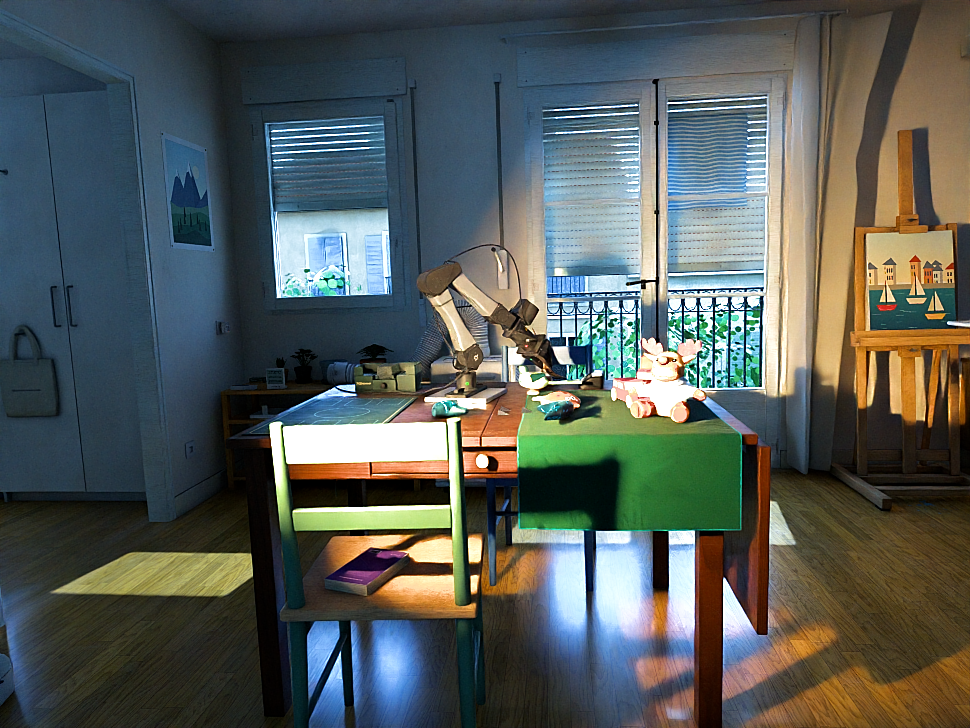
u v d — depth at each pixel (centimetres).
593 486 149.9
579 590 232.1
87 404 340.9
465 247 373.4
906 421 327.5
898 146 327.1
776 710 164.7
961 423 350.7
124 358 335.8
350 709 170.6
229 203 381.5
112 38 282.6
